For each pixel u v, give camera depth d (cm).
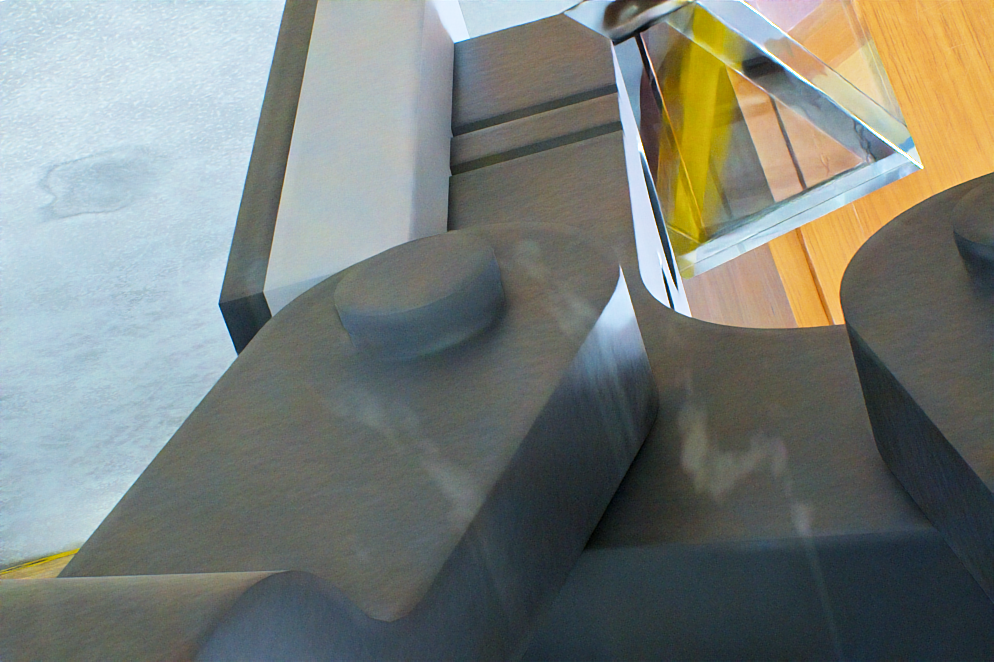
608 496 7.5
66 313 325.7
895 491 7.2
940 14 226.0
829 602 7.2
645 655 7.5
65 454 373.0
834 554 7.1
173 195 303.0
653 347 8.3
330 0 11.2
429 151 9.8
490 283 7.7
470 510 6.7
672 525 7.3
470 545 6.7
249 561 6.8
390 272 7.8
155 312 334.1
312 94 10.2
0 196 289.4
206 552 6.9
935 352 6.7
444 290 7.6
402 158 9.3
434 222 9.4
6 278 310.4
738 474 7.5
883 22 225.9
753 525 7.2
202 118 286.7
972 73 224.0
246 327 8.7
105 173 292.2
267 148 9.8
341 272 8.3
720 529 7.2
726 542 7.2
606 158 9.8
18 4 251.4
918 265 7.2
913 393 6.6
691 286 269.3
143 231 309.8
